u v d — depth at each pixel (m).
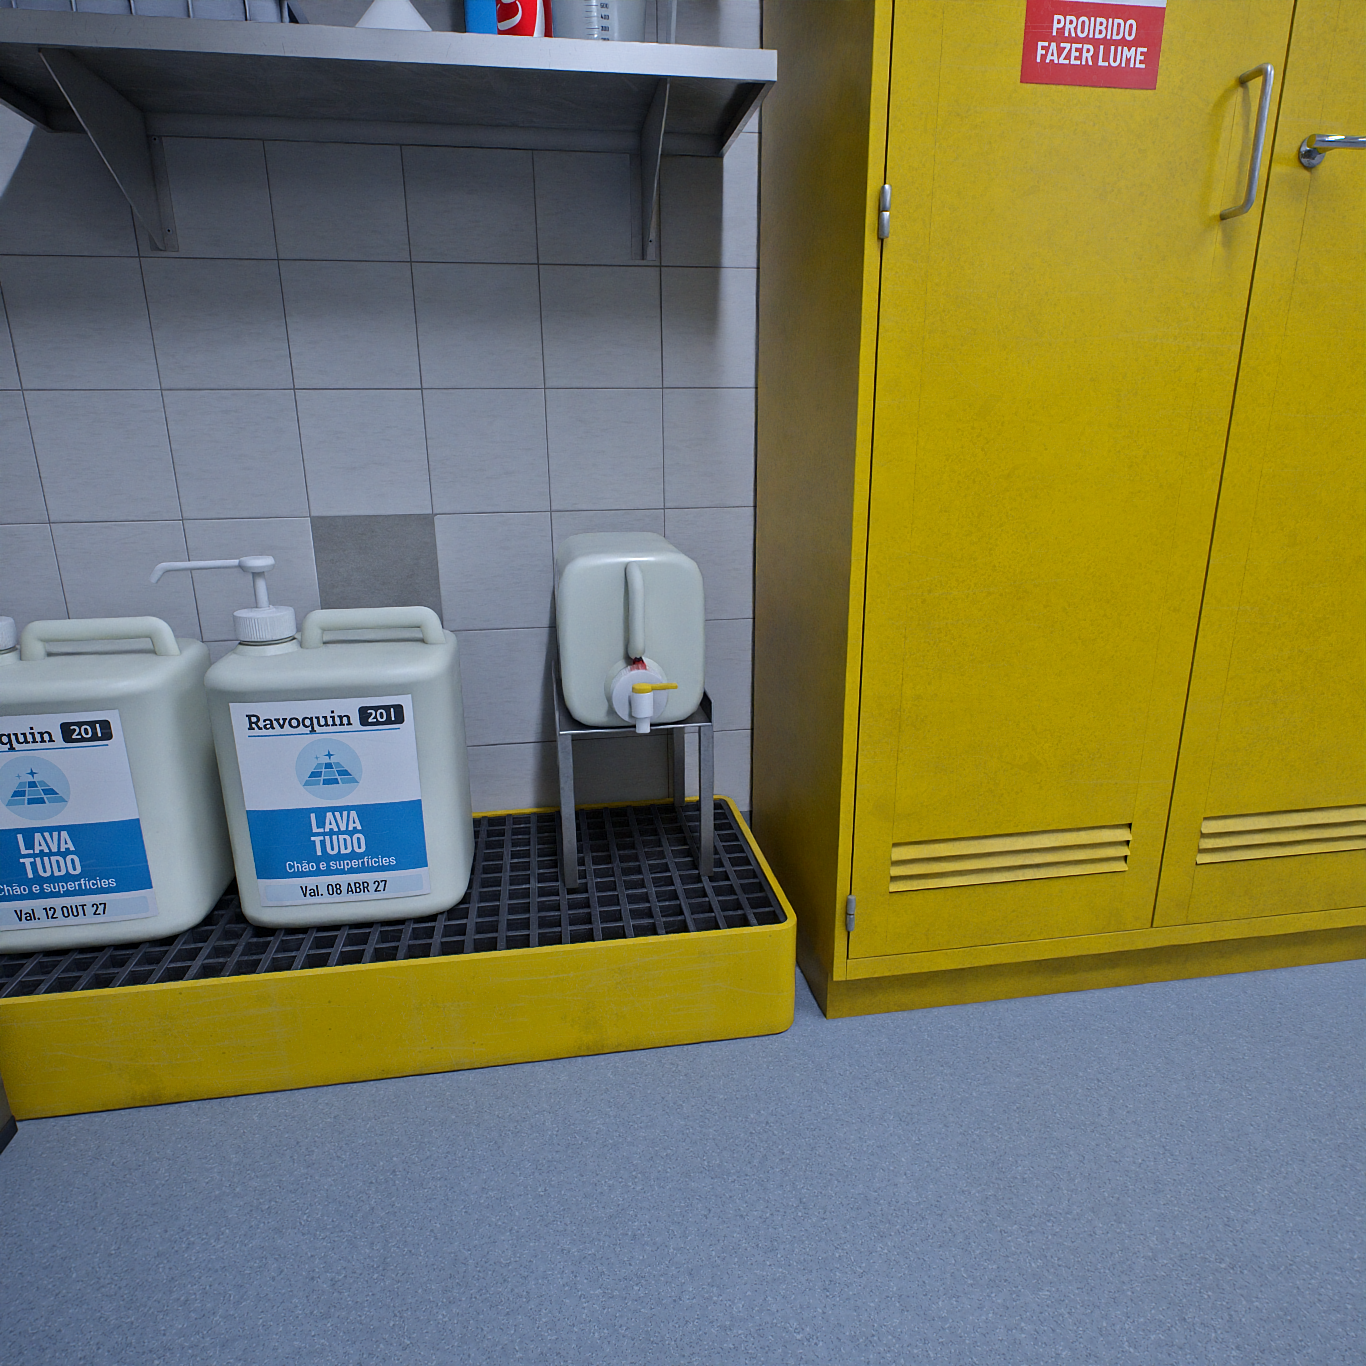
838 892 1.117
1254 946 1.288
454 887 1.173
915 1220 0.898
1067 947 1.197
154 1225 0.901
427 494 1.359
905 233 0.913
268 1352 0.775
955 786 1.101
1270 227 0.971
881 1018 1.206
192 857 1.123
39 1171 0.968
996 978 1.230
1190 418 1.017
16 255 1.193
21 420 1.246
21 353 1.225
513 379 1.333
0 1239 0.887
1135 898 1.193
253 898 1.124
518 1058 1.120
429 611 1.159
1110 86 0.904
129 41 0.908
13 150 1.161
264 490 1.321
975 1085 1.081
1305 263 0.988
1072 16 0.881
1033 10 0.874
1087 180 0.927
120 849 1.067
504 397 1.338
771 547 1.340
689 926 1.139
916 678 1.052
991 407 0.977
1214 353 1.000
